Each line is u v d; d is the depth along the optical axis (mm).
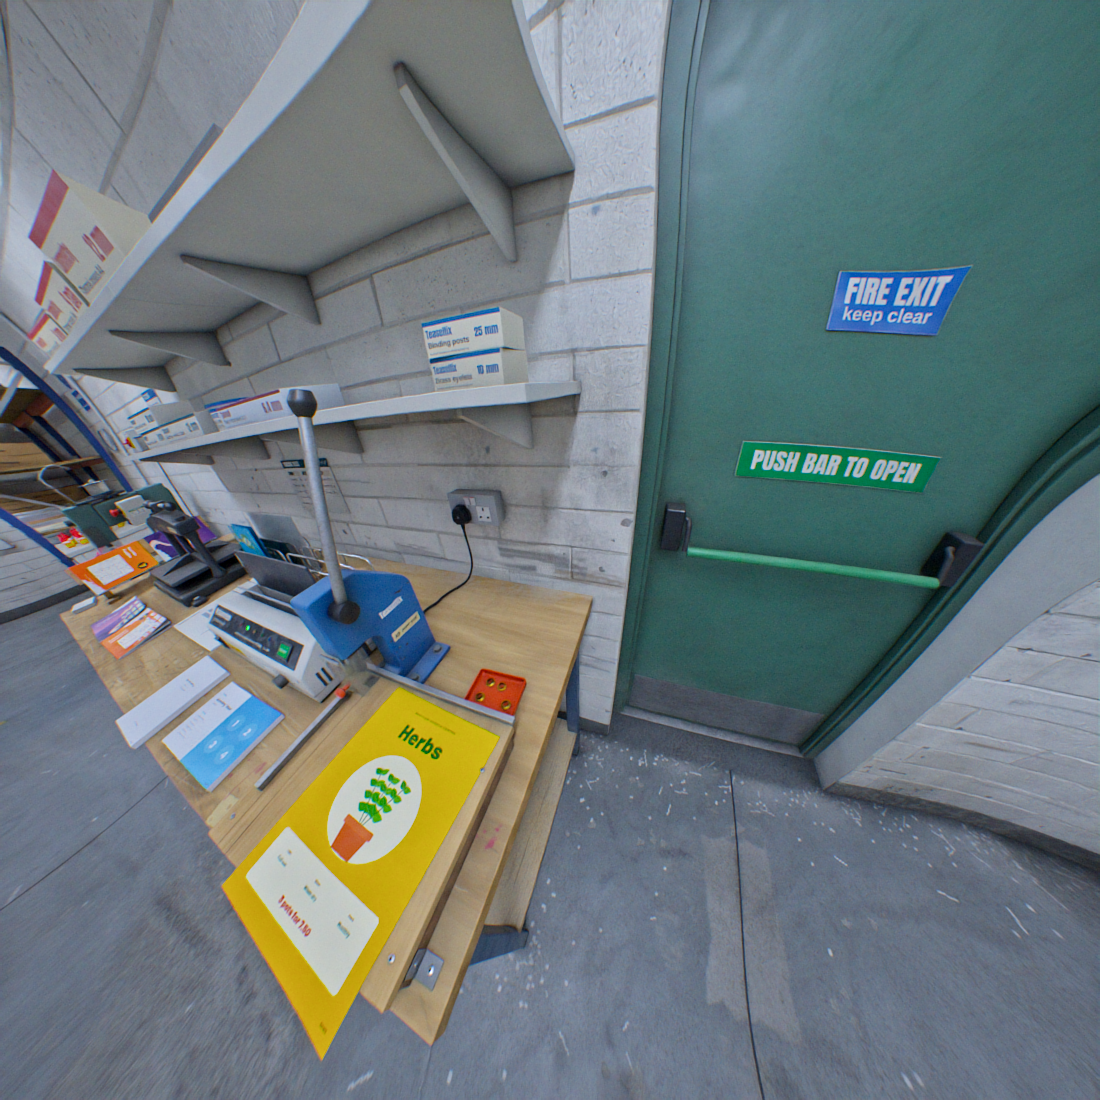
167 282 439
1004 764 617
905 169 324
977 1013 552
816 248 405
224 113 432
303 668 478
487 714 424
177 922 727
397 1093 516
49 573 2467
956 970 586
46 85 524
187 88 433
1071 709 490
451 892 296
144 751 1193
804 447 580
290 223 375
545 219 404
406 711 444
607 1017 585
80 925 739
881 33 292
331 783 354
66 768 1122
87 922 741
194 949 685
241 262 444
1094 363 356
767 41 310
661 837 917
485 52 196
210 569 942
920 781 758
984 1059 522
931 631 636
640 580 881
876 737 777
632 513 644
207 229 340
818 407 535
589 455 603
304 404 297
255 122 232
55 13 457
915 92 300
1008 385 393
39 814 980
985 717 571
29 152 624
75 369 743
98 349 645
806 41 304
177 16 393
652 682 1181
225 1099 532
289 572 553
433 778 360
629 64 276
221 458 1133
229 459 1112
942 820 806
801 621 804
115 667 606
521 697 514
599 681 1026
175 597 818
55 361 695
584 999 615
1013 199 314
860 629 748
